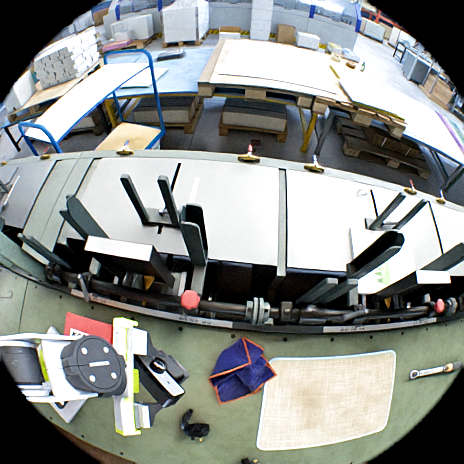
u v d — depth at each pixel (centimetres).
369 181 75.7
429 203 74.6
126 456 33.9
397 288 44.7
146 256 38.6
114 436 36.6
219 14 338.8
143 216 61.0
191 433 36.6
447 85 301.1
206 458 36.5
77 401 38.6
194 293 46.6
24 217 63.8
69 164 75.2
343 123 211.2
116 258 49.2
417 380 43.8
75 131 202.8
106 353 19.5
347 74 158.8
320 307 49.4
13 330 45.0
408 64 364.1
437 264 48.5
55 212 65.2
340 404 43.3
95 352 18.4
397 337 51.1
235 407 44.0
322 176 74.9
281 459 36.5
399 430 36.3
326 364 48.7
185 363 48.6
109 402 41.5
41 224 62.9
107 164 74.6
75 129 202.3
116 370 19.3
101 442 34.7
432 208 72.9
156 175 72.3
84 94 105.0
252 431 40.9
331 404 43.5
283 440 39.3
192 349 50.3
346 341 51.5
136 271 56.2
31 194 68.6
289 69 152.0
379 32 559.1
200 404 44.0
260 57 161.2
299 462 35.6
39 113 159.2
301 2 286.9
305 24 336.5
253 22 324.9
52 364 15.6
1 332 43.4
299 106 149.9
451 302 48.3
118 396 24.4
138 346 30.3
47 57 127.1
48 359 15.5
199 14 282.3
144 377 32.0
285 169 75.6
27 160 77.8
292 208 68.5
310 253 62.3
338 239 64.5
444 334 49.7
